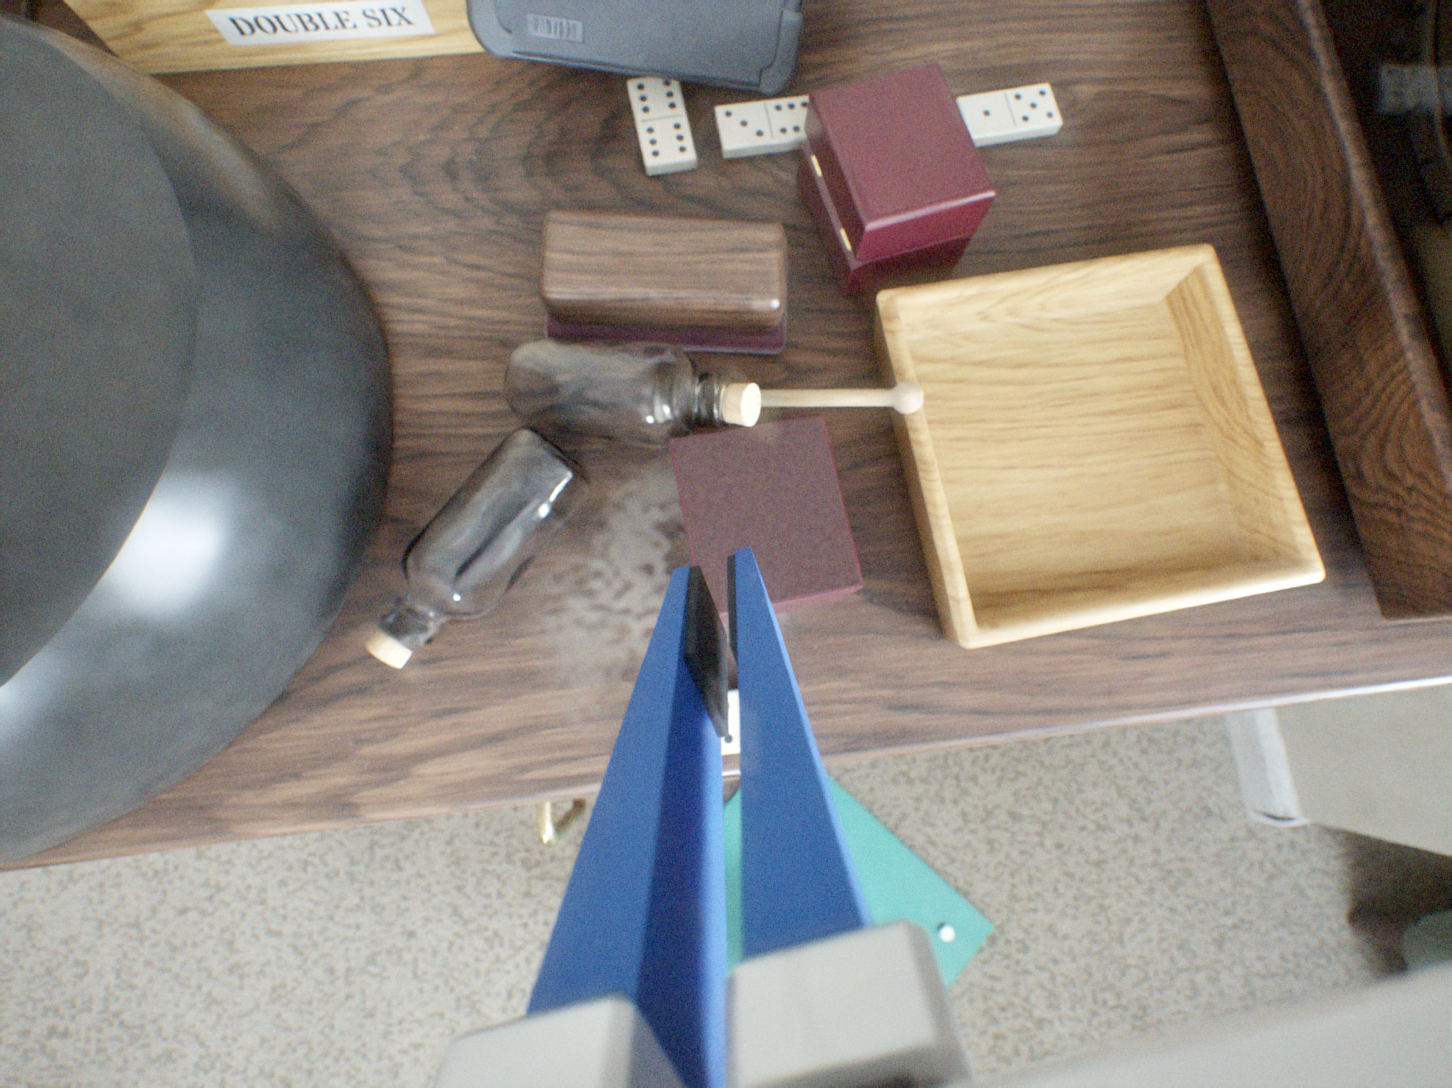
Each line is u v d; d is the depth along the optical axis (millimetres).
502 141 347
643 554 310
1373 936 1016
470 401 320
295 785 285
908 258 323
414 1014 972
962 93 367
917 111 299
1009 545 312
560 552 309
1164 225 358
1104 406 328
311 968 977
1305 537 291
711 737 121
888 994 54
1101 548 314
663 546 312
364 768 287
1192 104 373
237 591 243
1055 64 374
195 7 316
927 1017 52
